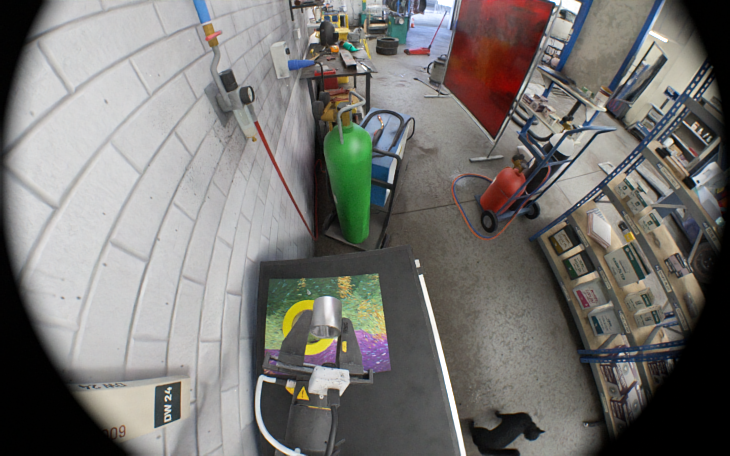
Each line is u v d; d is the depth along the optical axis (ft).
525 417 1.666
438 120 8.573
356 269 1.590
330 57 5.764
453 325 3.587
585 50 4.167
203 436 0.444
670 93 5.559
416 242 4.964
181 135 0.993
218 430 0.552
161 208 0.790
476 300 3.899
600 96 3.801
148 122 0.725
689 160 5.084
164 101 0.833
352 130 2.318
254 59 2.179
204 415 0.539
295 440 0.354
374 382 1.019
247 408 0.881
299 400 0.487
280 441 0.363
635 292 1.811
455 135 7.878
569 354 2.592
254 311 1.524
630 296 1.852
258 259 1.871
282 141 3.322
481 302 3.853
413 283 1.502
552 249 4.077
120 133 0.556
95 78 0.396
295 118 4.490
